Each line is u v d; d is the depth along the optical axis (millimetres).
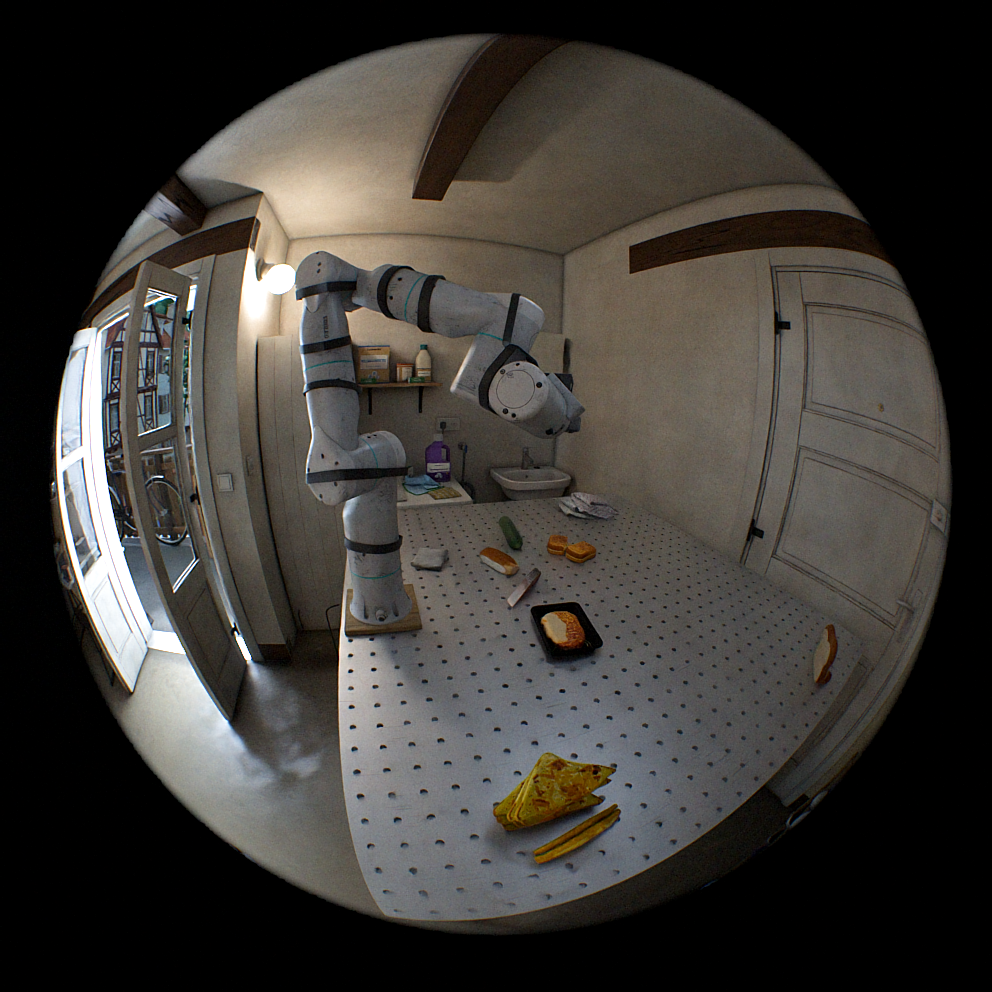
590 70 358
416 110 625
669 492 1583
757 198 759
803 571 903
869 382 596
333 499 621
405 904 151
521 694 610
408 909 138
